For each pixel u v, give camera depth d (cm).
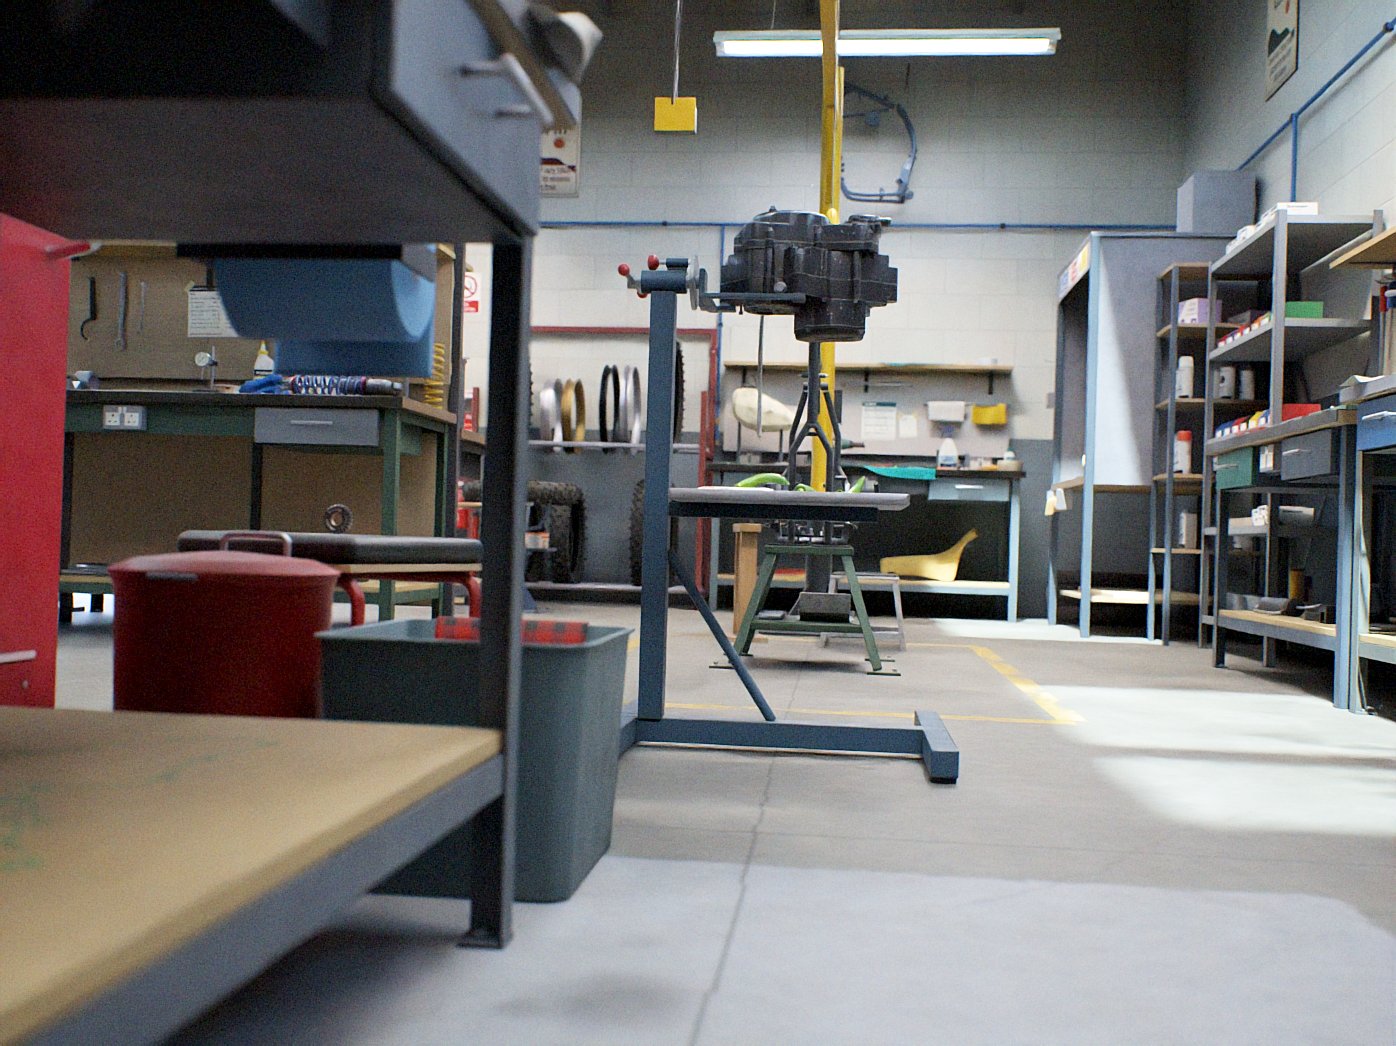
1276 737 327.2
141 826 93.2
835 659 509.7
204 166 113.4
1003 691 413.6
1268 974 141.1
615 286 899.1
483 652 146.1
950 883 175.2
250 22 95.2
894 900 165.9
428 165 111.0
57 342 193.5
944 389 872.7
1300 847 203.5
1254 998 133.3
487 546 146.2
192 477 572.8
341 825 97.1
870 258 276.7
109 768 114.8
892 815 218.2
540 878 159.1
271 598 170.8
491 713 145.9
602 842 181.9
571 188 901.6
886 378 876.5
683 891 167.1
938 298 877.2
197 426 504.9
